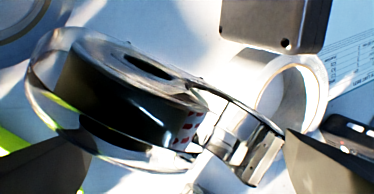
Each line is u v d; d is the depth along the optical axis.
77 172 0.109
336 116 0.394
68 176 0.103
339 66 0.385
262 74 0.267
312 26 0.210
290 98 0.344
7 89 0.217
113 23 0.238
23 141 0.228
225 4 0.266
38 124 0.234
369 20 0.387
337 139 0.383
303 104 0.329
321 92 0.313
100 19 0.233
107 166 0.273
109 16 0.235
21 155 0.086
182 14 0.264
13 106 0.222
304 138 0.109
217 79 0.302
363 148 0.351
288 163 0.118
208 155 0.326
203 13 0.273
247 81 0.270
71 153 0.104
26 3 0.207
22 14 0.208
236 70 0.286
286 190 0.411
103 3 0.230
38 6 0.184
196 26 0.273
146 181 0.298
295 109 0.336
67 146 0.101
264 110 0.346
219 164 0.338
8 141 0.209
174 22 0.262
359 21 0.378
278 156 0.311
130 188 0.291
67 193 0.104
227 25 0.266
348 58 0.389
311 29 0.210
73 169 0.106
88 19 0.229
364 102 0.438
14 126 0.226
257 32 0.235
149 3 0.247
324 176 0.092
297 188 0.110
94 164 0.266
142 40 0.253
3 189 0.074
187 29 0.270
